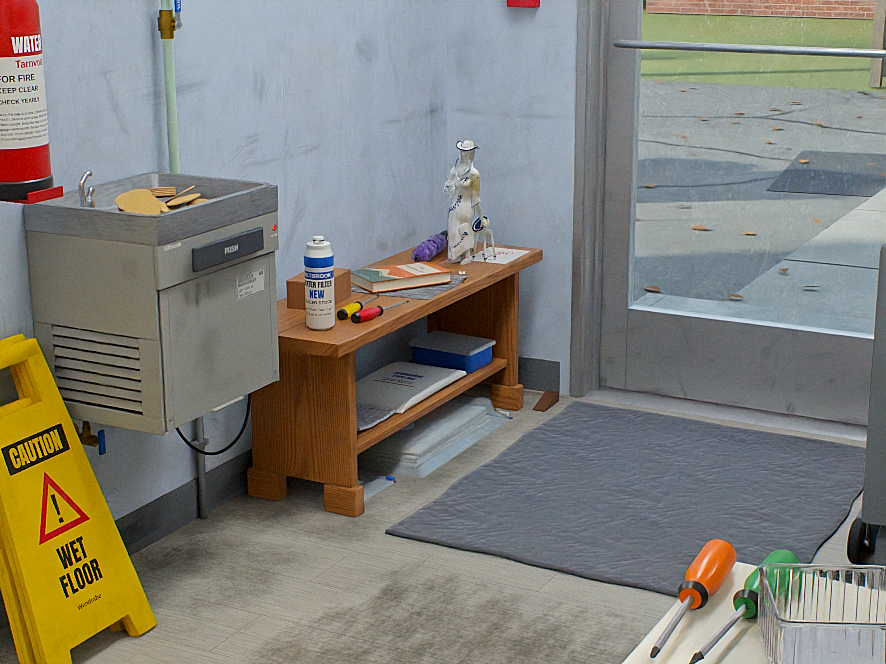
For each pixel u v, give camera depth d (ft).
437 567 11.060
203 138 11.439
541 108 14.305
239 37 11.681
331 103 12.940
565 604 10.476
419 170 14.442
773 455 13.215
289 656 9.770
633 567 10.981
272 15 12.027
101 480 10.888
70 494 9.752
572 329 14.655
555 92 14.200
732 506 12.109
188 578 10.898
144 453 11.283
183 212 9.593
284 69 12.264
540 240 14.636
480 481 12.596
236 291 10.247
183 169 11.273
